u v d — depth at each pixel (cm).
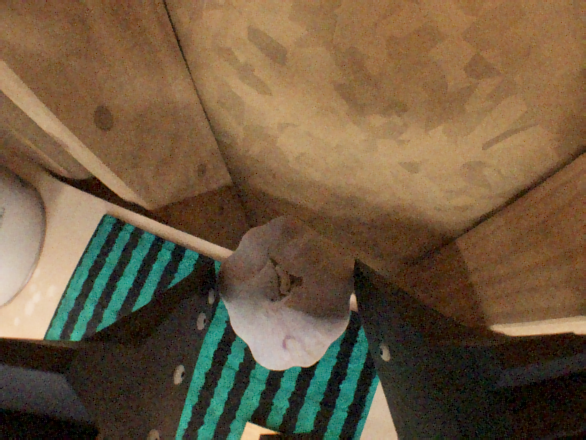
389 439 23.4
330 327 10.8
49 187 31.5
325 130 32.4
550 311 19.8
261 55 25.7
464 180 31.2
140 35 21.9
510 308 25.1
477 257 35.0
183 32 25.8
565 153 22.2
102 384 5.3
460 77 20.6
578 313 17.0
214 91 32.6
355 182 40.1
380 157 33.2
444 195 35.2
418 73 21.8
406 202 40.0
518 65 17.7
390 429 23.7
